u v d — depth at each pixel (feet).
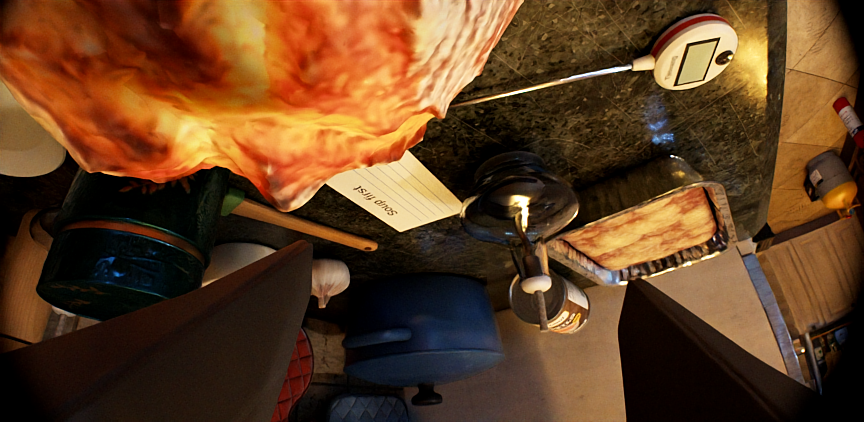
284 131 0.364
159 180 0.389
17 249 0.975
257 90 0.300
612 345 1.838
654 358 0.194
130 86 0.270
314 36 0.262
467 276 1.739
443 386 2.278
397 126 0.405
